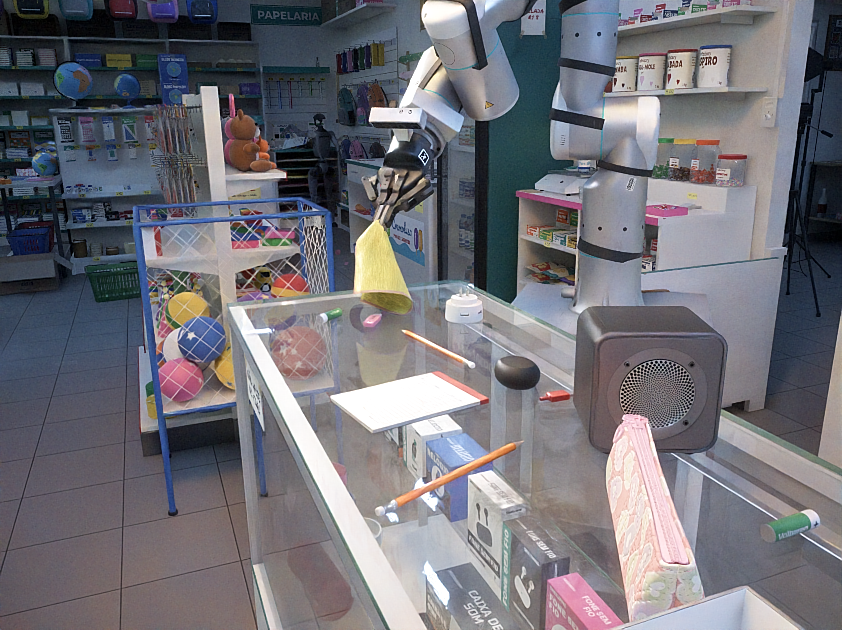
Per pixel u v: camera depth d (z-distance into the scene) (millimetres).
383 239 1095
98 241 6452
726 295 2893
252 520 1333
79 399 3404
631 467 539
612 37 1292
